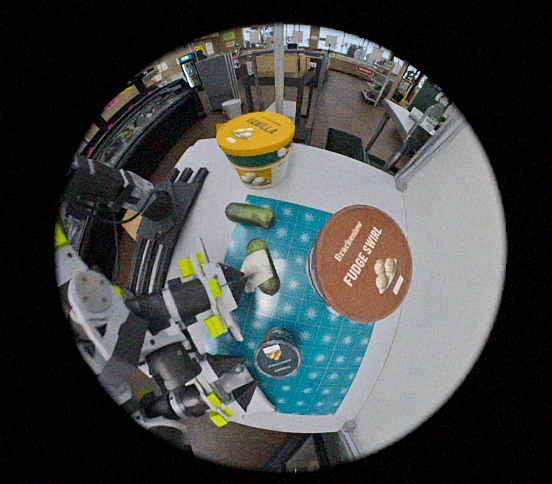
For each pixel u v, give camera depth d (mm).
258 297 331
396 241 187
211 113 1659
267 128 246
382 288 171
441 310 174
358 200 392
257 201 387
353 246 185
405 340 249
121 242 1119
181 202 353
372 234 189
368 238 188
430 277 240
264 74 487
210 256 354
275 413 244
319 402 253
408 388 147
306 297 331
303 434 451
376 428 126
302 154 433
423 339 192
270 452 526
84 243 554
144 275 309
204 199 393
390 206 391
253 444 578
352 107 1748
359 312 165
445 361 102
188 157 445
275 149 242
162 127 1060
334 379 274
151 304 117
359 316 163
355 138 693
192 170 412
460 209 156
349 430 180
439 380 87
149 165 1201
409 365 190
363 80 2934
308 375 281
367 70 1096
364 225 192
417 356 183
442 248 214
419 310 245
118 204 171
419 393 110
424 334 196
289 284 338
